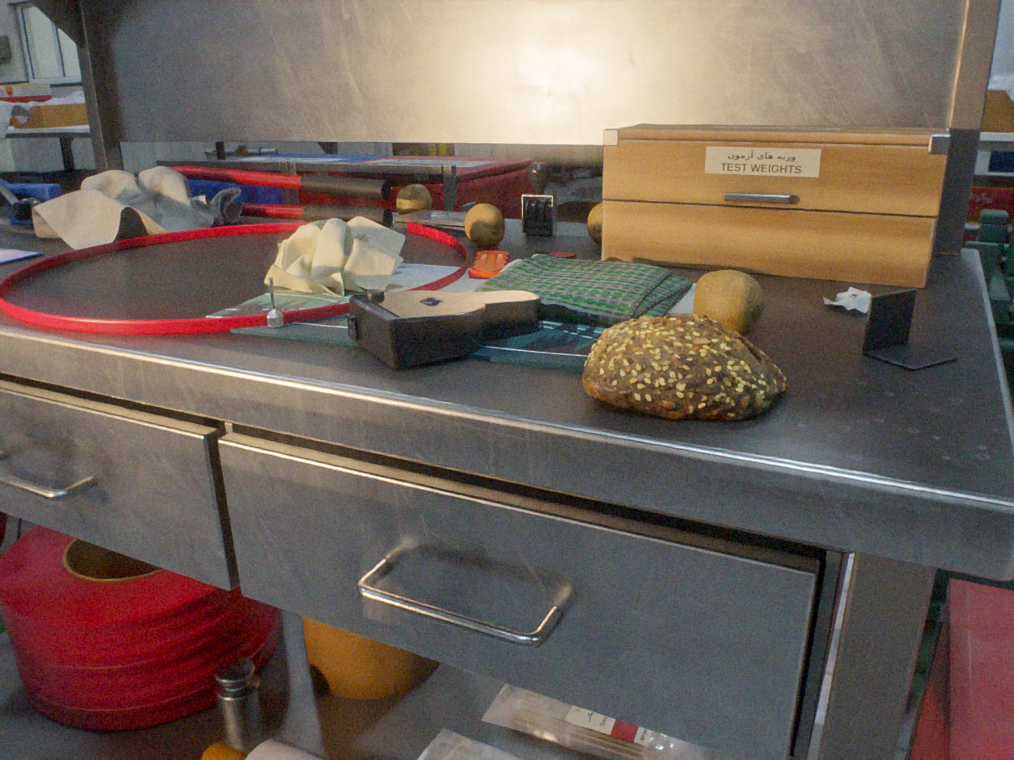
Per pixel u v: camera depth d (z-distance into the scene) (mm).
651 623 494
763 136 727
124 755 1089
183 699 1143
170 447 651
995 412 446
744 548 460
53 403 707
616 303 614
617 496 440
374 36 1092
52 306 718
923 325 605
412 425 489
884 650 441
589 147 10080
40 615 1077
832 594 455
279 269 701
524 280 670
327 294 718
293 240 741
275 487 608
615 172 800
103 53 1326
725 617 469
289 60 1166
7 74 10225
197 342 603
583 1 953
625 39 946
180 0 1219
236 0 1173
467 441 474
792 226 741
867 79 846
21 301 739
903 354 535
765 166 734
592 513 502
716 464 408
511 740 1107
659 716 515
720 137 744
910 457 396
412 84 1090
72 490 696
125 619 1070
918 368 513
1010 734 667
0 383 752
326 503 589
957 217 828
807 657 590
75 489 698
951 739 666
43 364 644
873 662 447
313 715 1158
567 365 527
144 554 718
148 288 774
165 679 1121
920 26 809
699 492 417
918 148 674
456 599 561
